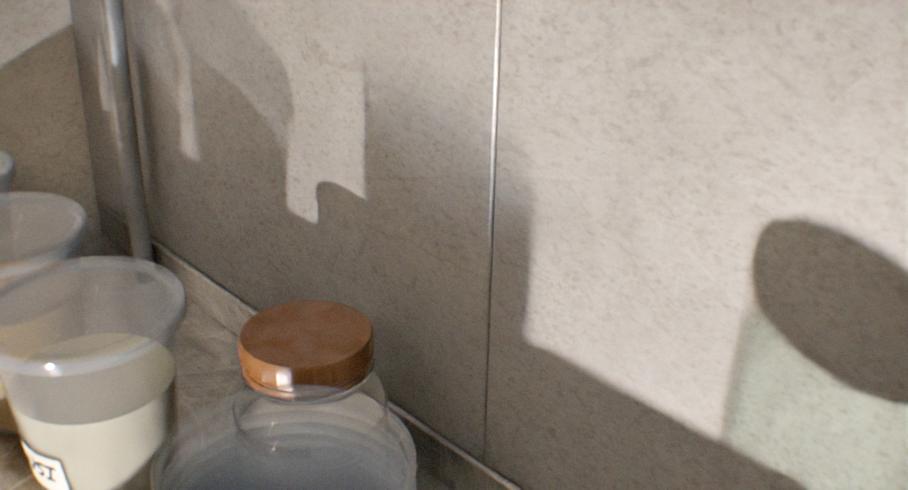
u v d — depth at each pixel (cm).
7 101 84.2
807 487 41.8
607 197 45.4
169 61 73.3
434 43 50.8
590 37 43.2
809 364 39.9
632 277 45.7
